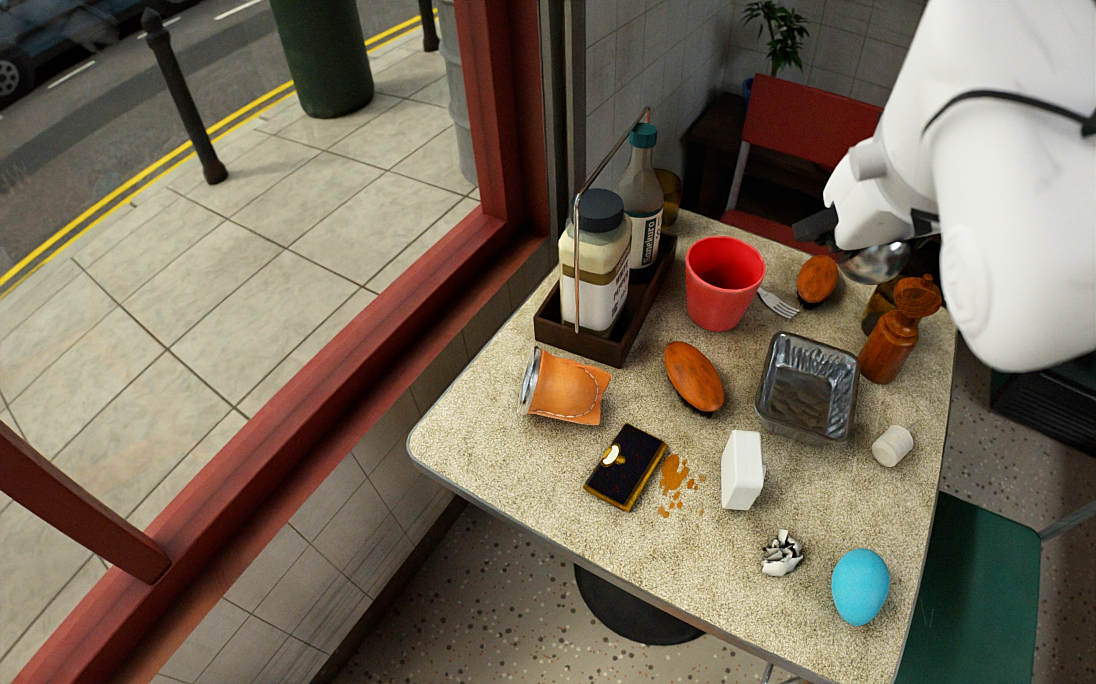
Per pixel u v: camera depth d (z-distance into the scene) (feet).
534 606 3.936
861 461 2.008
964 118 0.524
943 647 2.173
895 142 0.762
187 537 2.300
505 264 3.779
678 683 3.501
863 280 1.432
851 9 4.958
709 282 2.598
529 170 3.634
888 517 1.842
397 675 3.589
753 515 1.899
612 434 2.157
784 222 6.188
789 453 2.057
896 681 2.105
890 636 1.554
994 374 4.890
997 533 2.520
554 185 3.606
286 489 2.694
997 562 2.412
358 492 3.049
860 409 2.168
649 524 1.903
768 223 4.352
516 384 2.335
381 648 3.721
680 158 6.083
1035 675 3.122
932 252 5.800
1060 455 4.380
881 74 5.227
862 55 5.214
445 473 2.067
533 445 2.138
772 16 4.725
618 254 2.102
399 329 3.180
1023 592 2.277
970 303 0.539
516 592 4.013
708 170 5.929
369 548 3.373
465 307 3.523
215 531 2.395
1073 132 0.465
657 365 2.374
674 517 1.915
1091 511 2.145
